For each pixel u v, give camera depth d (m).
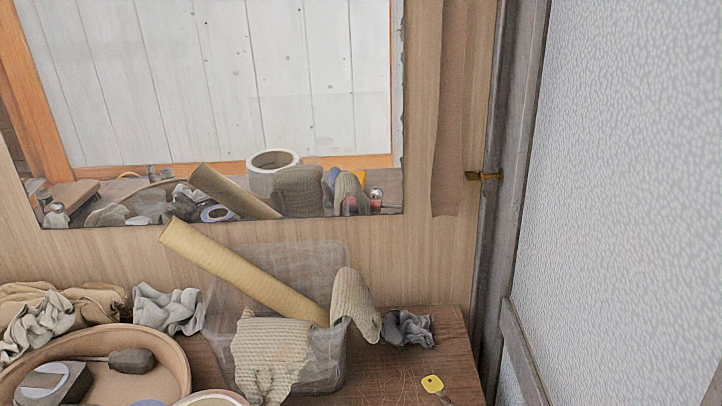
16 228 0.707
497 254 0.697
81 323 0.703
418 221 0.715
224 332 0.733
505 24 0.578
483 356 0.808
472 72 0.611
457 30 0.564
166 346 0.664
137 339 0.684
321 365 0.677
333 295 0.606
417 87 0.618
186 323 0.735
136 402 0.605
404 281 0.769
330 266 0.752
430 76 0.612
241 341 0.557
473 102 0.630
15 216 0.697
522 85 0.560
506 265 0.672
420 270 0.759
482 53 0.599
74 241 0.720
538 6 0.508
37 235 0.713
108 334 0.686
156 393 0.639
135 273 0.751
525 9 0.537
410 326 0.689
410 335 0.678
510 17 0.575
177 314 0.715
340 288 0.604
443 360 0.677
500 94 0.619
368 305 0.614
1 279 0.751
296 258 0.743
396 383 0.649
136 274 0.751
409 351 0.692
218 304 0.784
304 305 0.678
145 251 0.731
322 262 0.748
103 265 0.742
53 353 0.664
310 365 0.617
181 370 0.631
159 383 0.651
